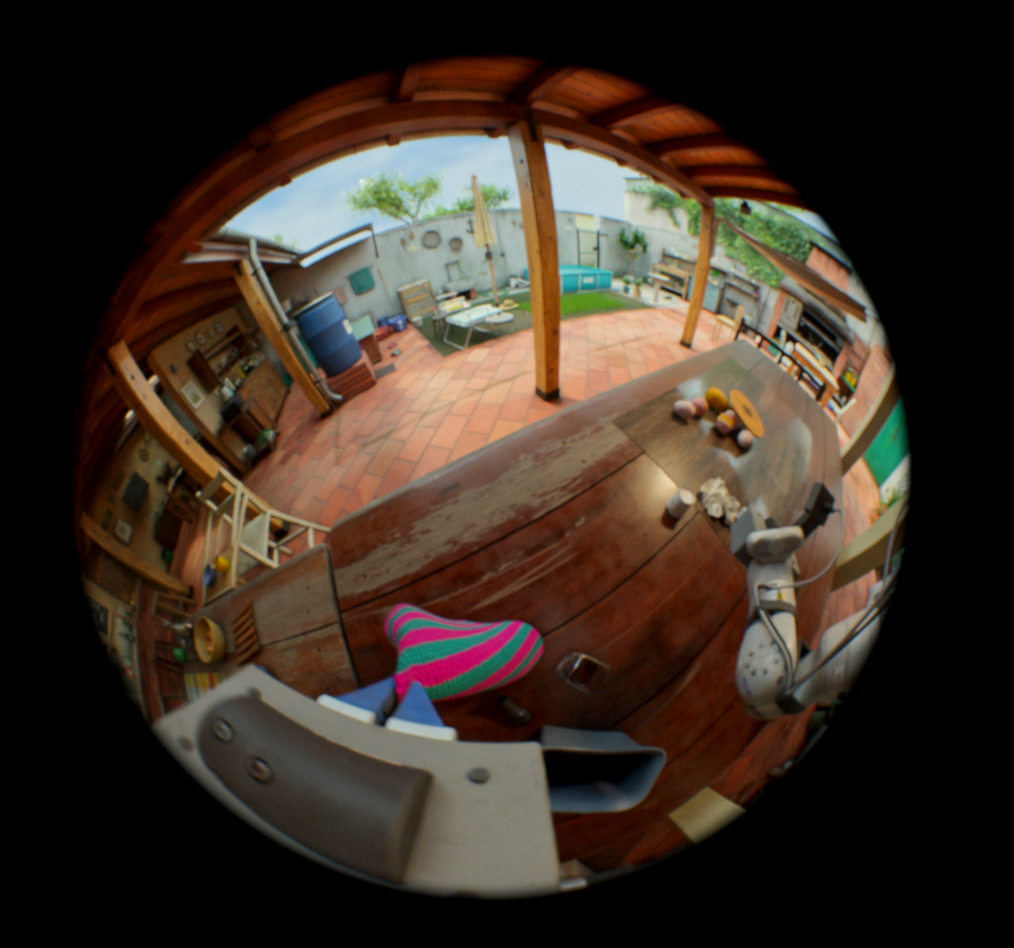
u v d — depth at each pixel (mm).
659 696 247
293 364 1801
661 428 598
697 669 250
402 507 588
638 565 413
